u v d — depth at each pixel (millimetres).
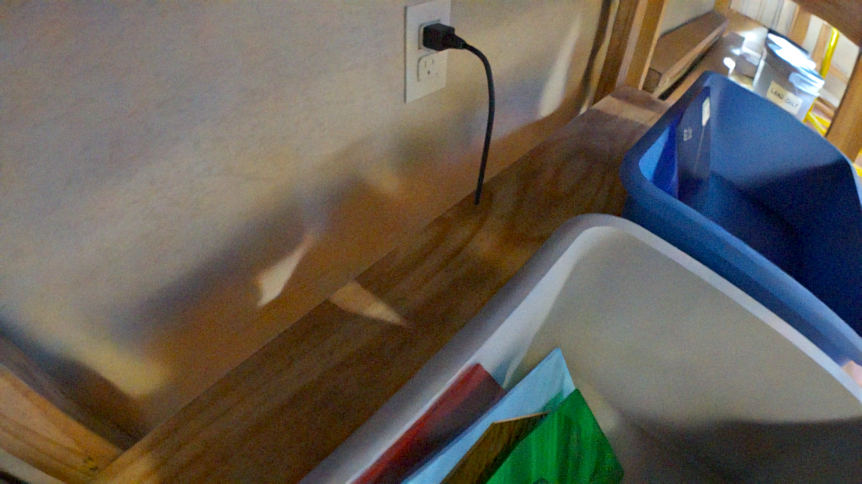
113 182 249
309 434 306
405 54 403
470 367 190
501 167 745
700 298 225
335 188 446
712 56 1232
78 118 204
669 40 1053
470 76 514
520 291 210
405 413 166
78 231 242
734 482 256
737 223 490
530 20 540
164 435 292
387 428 161
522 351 267
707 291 219
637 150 310
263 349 356
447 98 505
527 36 559
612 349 297
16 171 181
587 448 241
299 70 325
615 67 737
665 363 266
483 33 480
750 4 1896
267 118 329
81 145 215
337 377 341
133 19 197
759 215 507
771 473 221
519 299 207
